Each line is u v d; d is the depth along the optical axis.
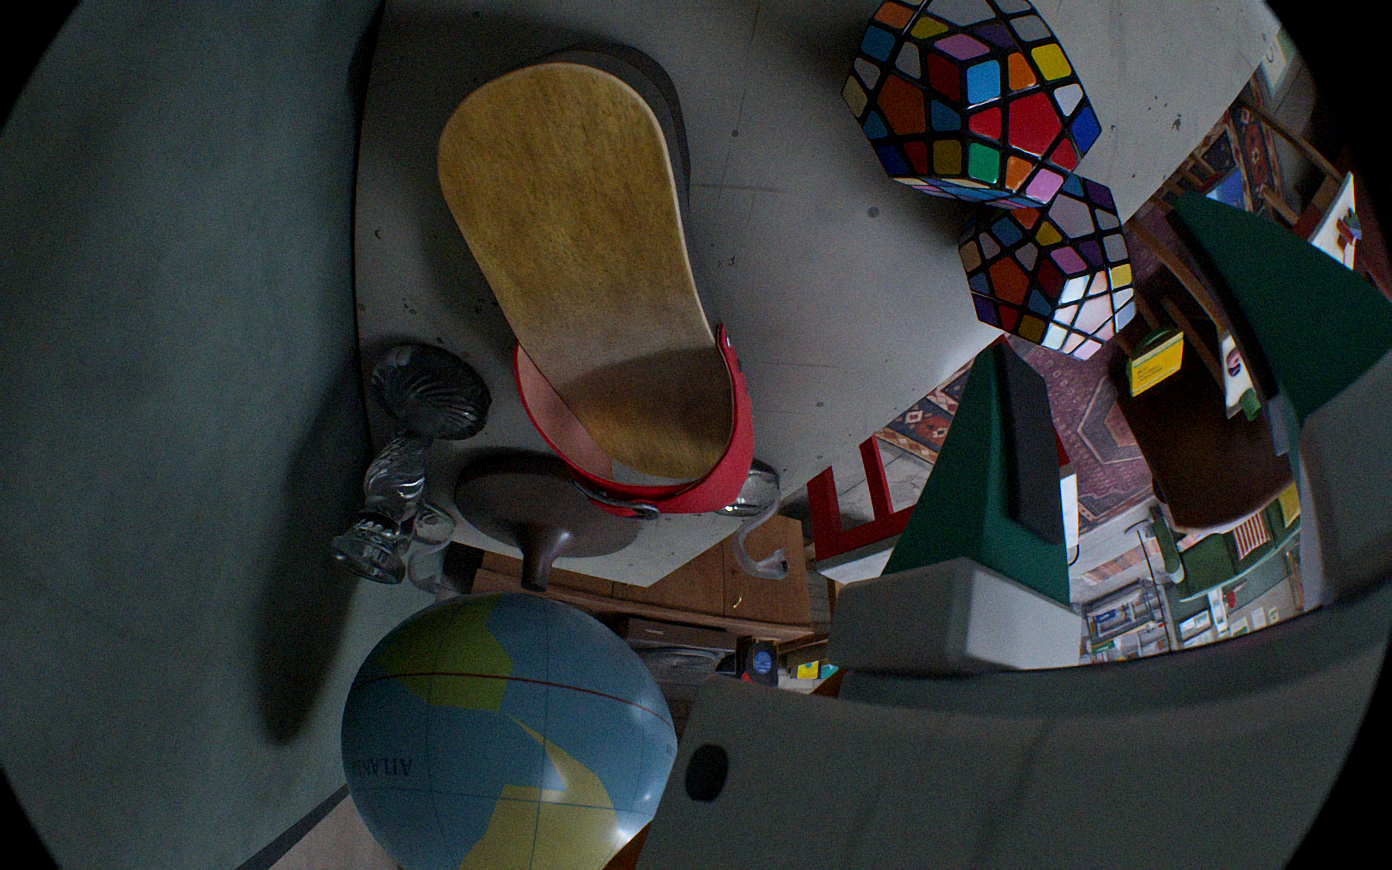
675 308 0.162
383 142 0.137
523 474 0.319
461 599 0.274
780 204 0.167
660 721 0.255
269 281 0.122
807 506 2.280
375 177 0.150
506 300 0.152
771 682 1.727
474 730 0.183
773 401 0.268
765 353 0.237
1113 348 1.203
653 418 0.245
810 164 0.150
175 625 0.090
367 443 0.325
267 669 0.176
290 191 0.110
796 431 0.291
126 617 0.061
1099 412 1.510
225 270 0.092
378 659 0.220
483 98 0.087
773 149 0.147
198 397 0.097
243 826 0.109
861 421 0.279
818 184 0.157
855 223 0.170
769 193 0.163
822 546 0.608
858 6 0.095
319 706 0.276
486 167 0.105
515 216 0.120
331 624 0.305
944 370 0.236
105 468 0.054
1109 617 5.549
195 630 0.104
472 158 0.102
